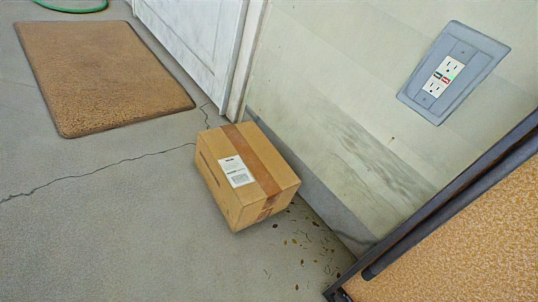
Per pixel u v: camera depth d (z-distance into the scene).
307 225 0.832
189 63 1.152
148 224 0.696
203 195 0.803
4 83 0.887
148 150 0.862
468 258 0.469
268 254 0.731
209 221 0.750
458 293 0.490
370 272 0.582
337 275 0.744
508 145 0.388
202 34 1.026
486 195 0.435
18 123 0.796
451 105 0.479
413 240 0.507
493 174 0.407
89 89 0.956
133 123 0.922
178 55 1.207
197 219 0.744
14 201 0.644
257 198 0.681
